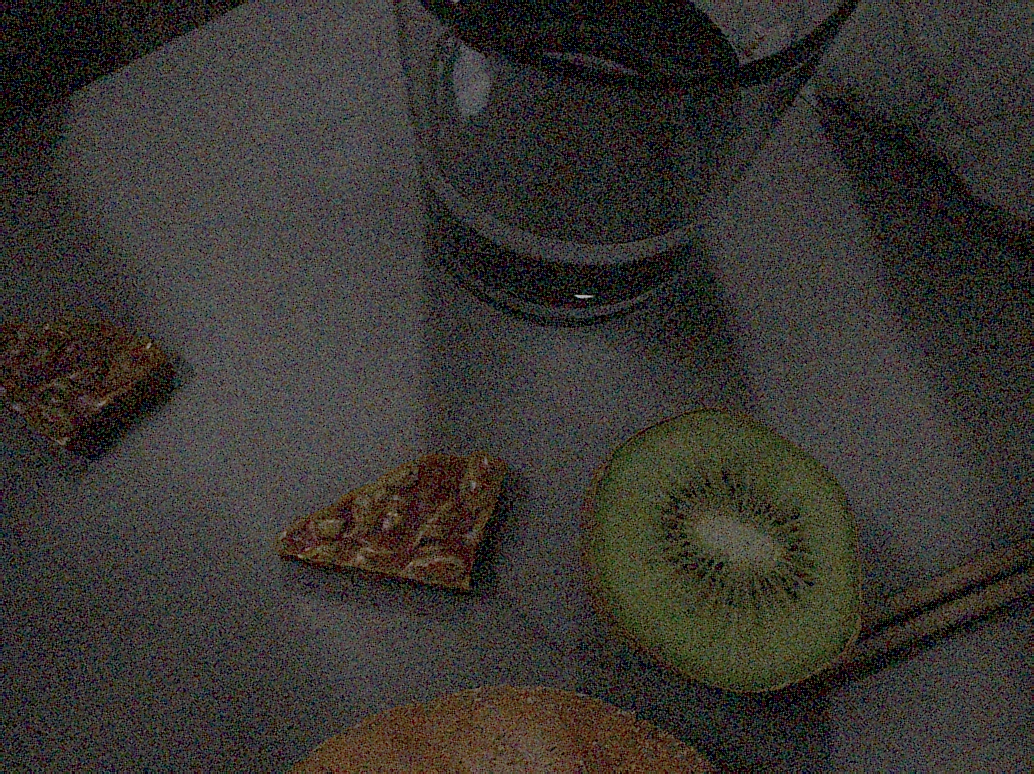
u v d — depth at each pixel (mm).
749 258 213
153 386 189
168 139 215
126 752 165
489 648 176
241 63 225
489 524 182
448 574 172
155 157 213
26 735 164
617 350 202
